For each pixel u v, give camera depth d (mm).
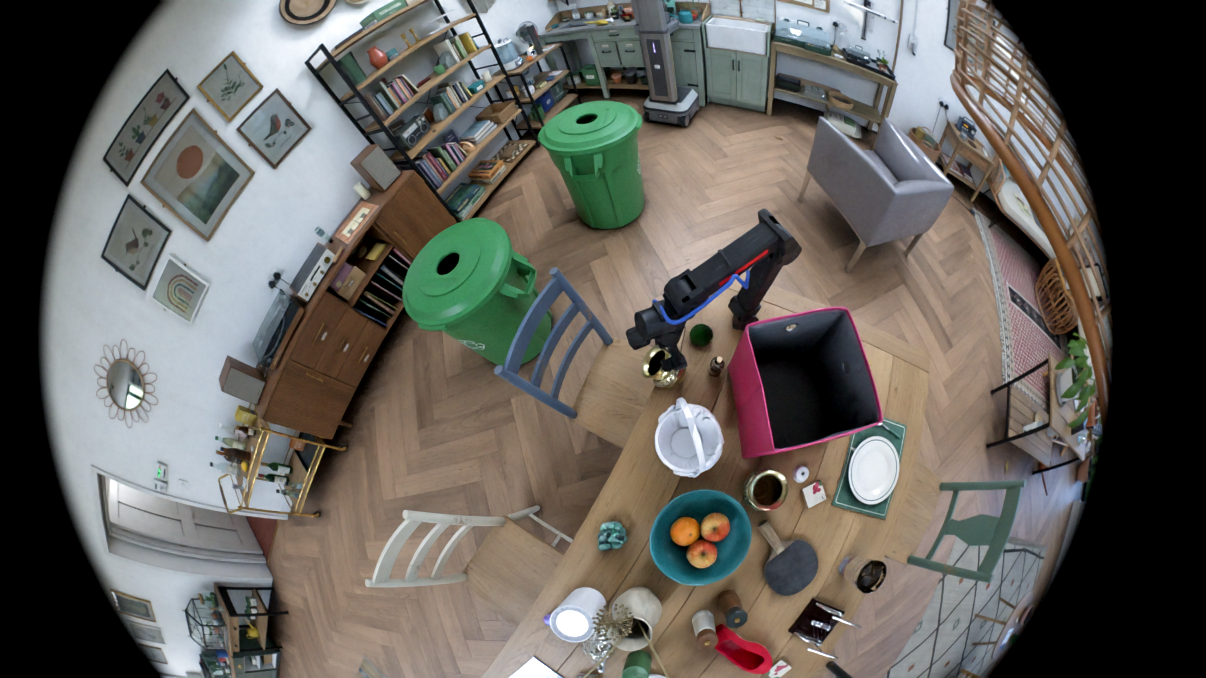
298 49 947
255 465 1356
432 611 1401
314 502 1929
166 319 867
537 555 1052
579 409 1250
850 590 495
